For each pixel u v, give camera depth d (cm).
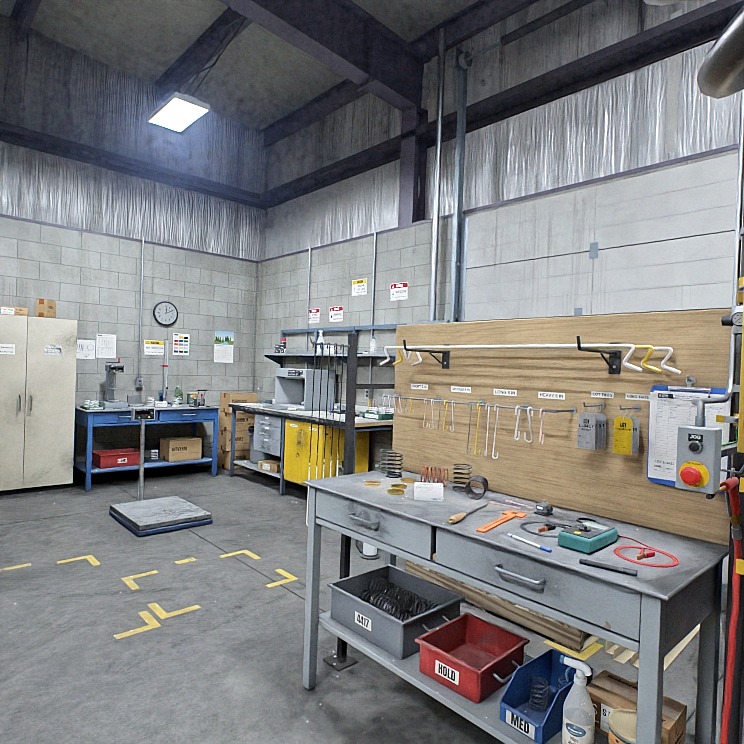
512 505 199.0
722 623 303.2
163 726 201.5
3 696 215.9
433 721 209.8
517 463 211.8
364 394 579.6
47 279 580.0
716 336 161.5
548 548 151.4
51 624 275.3
